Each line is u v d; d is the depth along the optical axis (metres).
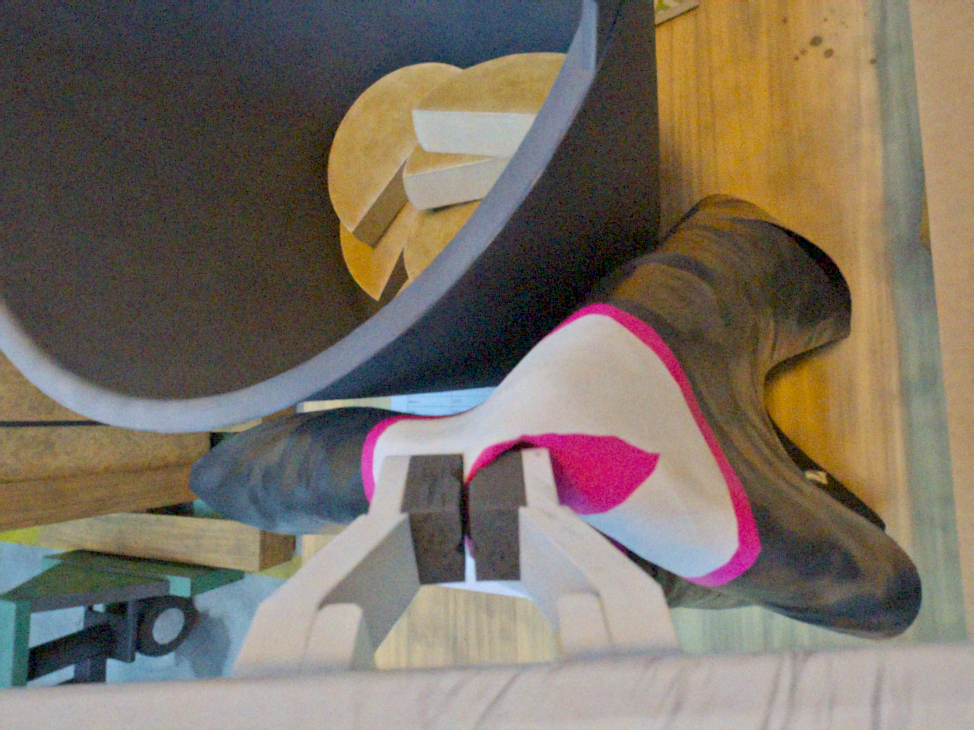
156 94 0.290
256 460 0.198
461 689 0.050
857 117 0.324
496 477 0.089
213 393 0.194
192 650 1.668
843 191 0.324
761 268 0.209
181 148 0.306
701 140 0.358
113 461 1.267
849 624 0.151
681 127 0.364
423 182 0.341
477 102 0.313
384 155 0.369
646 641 0.061
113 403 0.164
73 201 0.250
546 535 0.077
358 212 0.373
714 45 0.360
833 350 0.319
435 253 0.351
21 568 2.047
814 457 0.319
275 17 0.317
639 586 0.068
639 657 0.054
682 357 0.135
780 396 0.329
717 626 0.333
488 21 0.355
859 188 0.320
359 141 0.377
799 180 0.333
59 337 0.198
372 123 0.375
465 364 0.211
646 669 0.051
